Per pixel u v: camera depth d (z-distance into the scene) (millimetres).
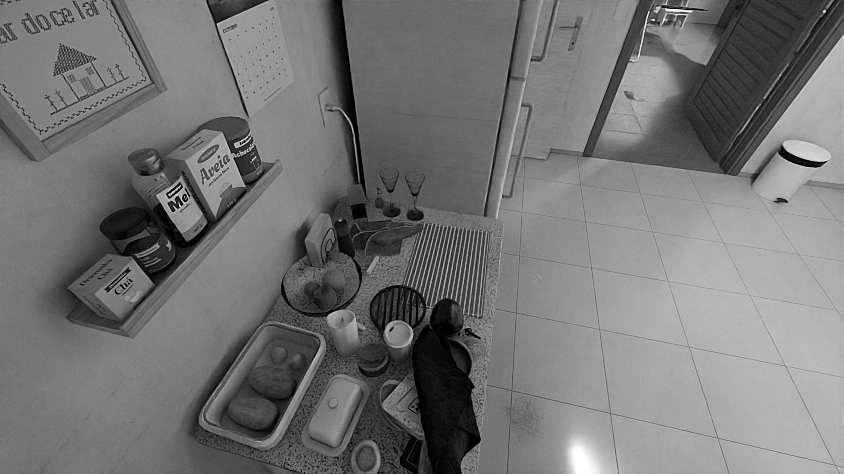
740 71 3011
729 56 3207
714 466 1513
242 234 971
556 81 2689
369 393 952
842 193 2850
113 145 604
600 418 1644
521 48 1119
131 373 710
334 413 872
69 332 586
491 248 1350
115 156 610
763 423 1635
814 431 1612
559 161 3142
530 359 1844
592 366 1820
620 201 2757
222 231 722
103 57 558
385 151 1500
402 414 856
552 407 1677
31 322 532
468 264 1291
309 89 1180
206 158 671
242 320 1035
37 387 554
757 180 2835
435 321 1008
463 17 1097
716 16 6141
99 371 646
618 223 2580
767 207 2720
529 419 1637
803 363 1840
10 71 456
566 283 2193
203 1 729
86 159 567
